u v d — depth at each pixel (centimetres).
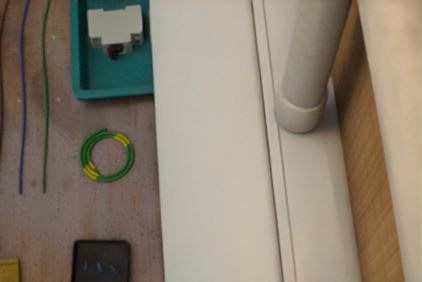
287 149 37.5
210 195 37.3
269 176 36.9
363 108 32.6
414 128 17.0
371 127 31.4
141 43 120.8
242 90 38.7
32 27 122.7
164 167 39.9
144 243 109.4
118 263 108.1
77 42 117.0
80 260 108.2
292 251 35.5
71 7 119.4
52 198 111.9
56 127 116.1
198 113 39.1
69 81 119.0
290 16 40.3
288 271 35.1
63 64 120.1
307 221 36.1
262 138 37.6
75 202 111.7
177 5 41.9
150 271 107.9
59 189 112.4
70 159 114.2
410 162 16.8
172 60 41.2
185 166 38.6
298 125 36.8
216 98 38.8
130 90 114.0
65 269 107.9
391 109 17.5
